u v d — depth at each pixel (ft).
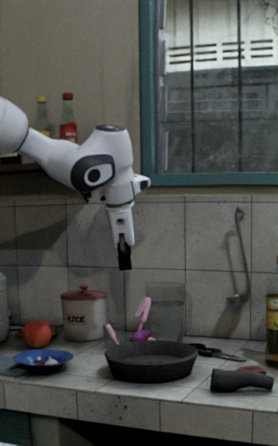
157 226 5.949
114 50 5.707
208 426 4.114
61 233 6.358
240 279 5.763
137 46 5.614
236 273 5.764
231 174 5.518
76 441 5.016
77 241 6.309
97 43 5.752
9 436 4.855
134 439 6.137
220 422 4.075
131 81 5.720
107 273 6.263
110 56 5.736
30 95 6.151
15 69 6.147
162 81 5.932
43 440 4.806
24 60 6.084
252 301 5.768
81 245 6.302
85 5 5.701
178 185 5.731
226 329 5.927
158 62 5.720
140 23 5.565
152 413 4.251
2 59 6.176
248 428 4.010
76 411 4.484
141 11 5.532
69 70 5.927
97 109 5.916
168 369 4.490
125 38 5.637
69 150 4.315
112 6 5.604
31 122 6.217
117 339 5.967
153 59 5.681
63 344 5.792
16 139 3.769
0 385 4.698
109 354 4.738
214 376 4.251
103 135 4.277
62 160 4.301
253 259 5.673
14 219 6.535
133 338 5.380
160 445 5.833
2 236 6.641
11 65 6.153
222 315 5.910
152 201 5.909
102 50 5.751
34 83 6.103
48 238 6.429
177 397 4.221
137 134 5.825
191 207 5.779
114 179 4.488
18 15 5.990
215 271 5.836
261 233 5.589
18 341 5.940
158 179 5.787
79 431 5.054
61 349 5.601
